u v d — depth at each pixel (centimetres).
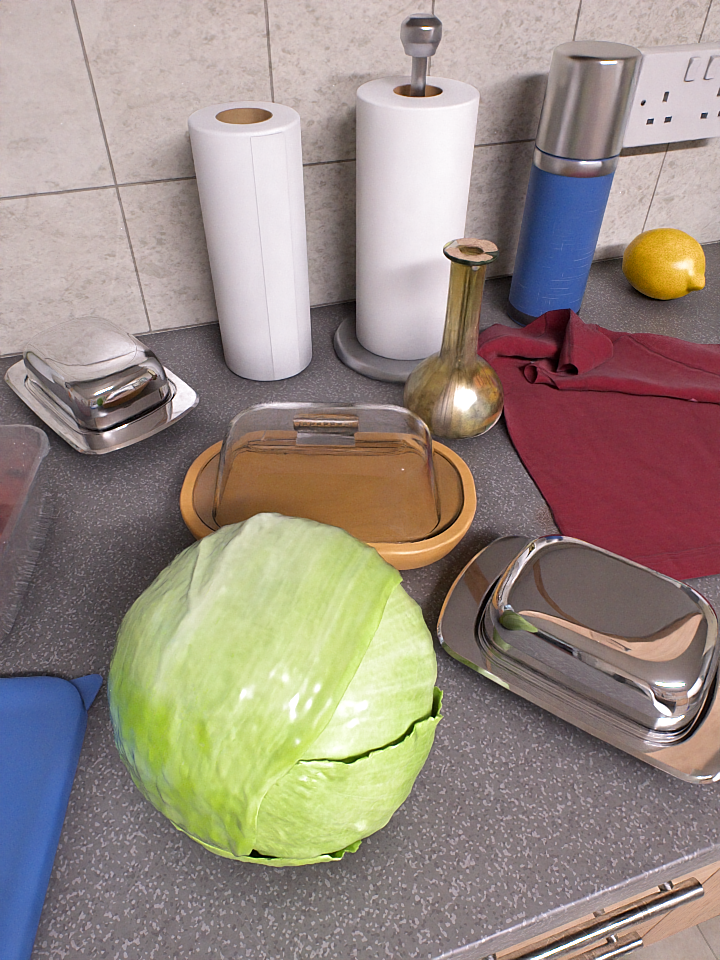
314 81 61.3
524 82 67.3
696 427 60.7
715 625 38.5
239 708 26.7
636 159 77.1
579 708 39.1
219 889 34.1
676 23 68.2
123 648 30.4
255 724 26.6
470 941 32.5
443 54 63.2
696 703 36.3
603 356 65.1
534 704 39.3
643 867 34.9
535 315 71.9
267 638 27.6
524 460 57.5
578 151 60.2
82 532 51.7
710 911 92.5
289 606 28.7
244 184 53.1
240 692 26.7
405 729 29.3
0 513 53.1
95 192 61.6
